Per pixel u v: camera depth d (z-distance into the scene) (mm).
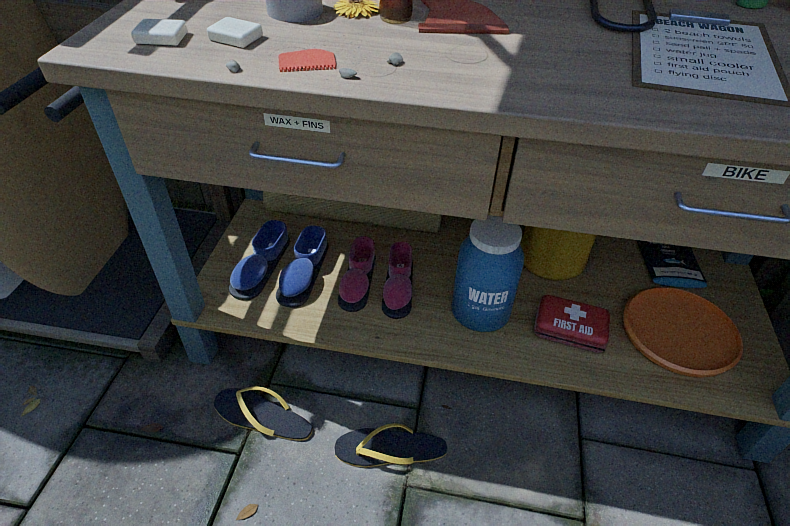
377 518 1234
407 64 908
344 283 1420
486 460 1333
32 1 1401
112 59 899
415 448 1337
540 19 1048
